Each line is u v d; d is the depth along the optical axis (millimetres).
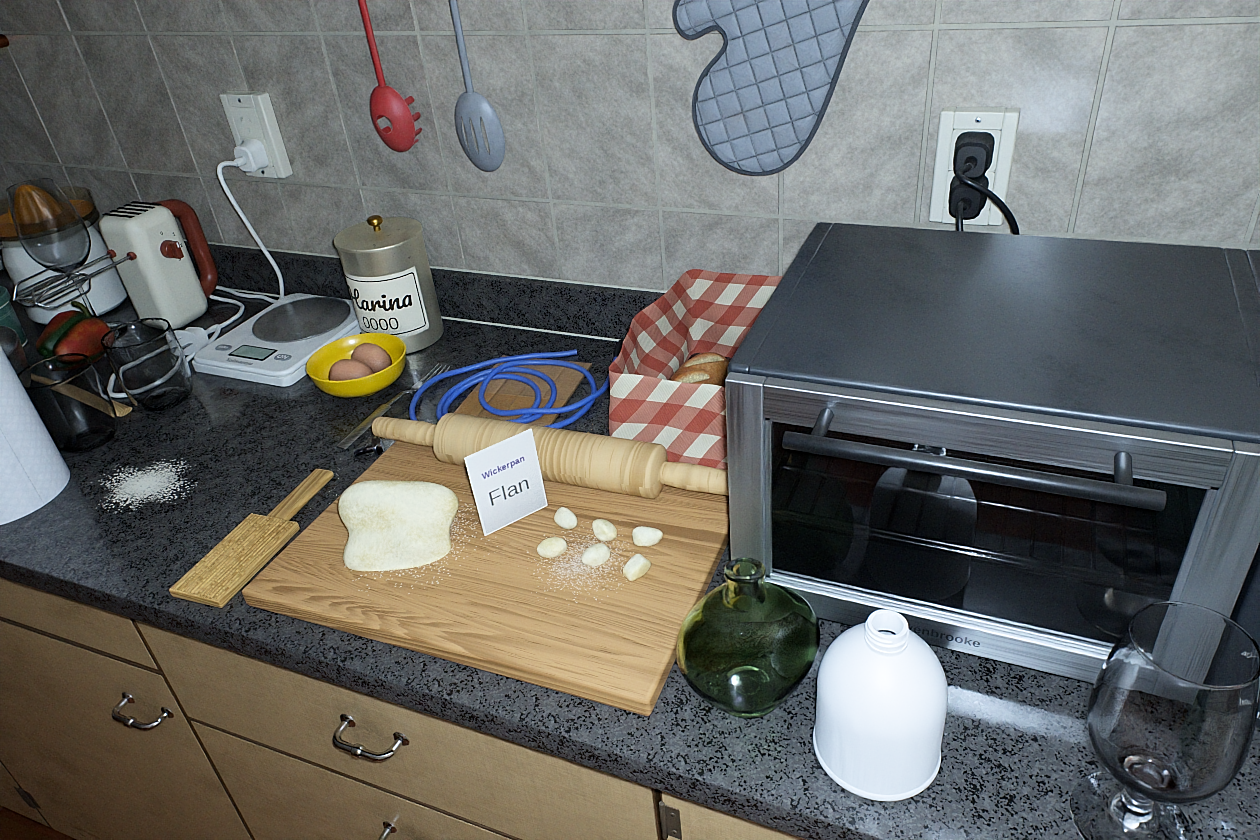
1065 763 622
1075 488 523
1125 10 796
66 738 1249
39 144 1465
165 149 1358
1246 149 816
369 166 1222
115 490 999
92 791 1334
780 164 946
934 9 852
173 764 1141
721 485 829
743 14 871
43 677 1153
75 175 1472
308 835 1091
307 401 1126
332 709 883
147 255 1257
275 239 1370
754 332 678
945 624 675
